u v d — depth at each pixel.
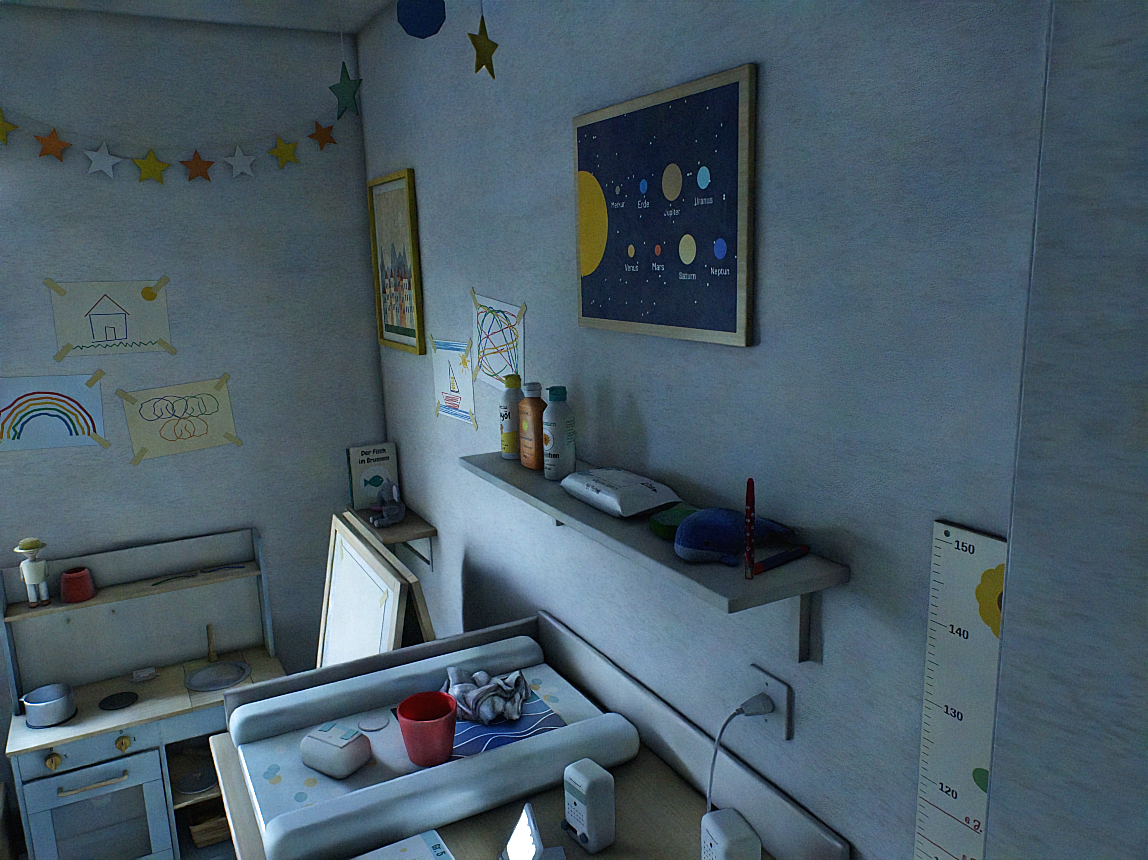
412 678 1.777
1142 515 0.547
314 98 2.737
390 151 2.599
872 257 1.039
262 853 1.372
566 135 1.652
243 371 2.776
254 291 2.751
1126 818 0.583
